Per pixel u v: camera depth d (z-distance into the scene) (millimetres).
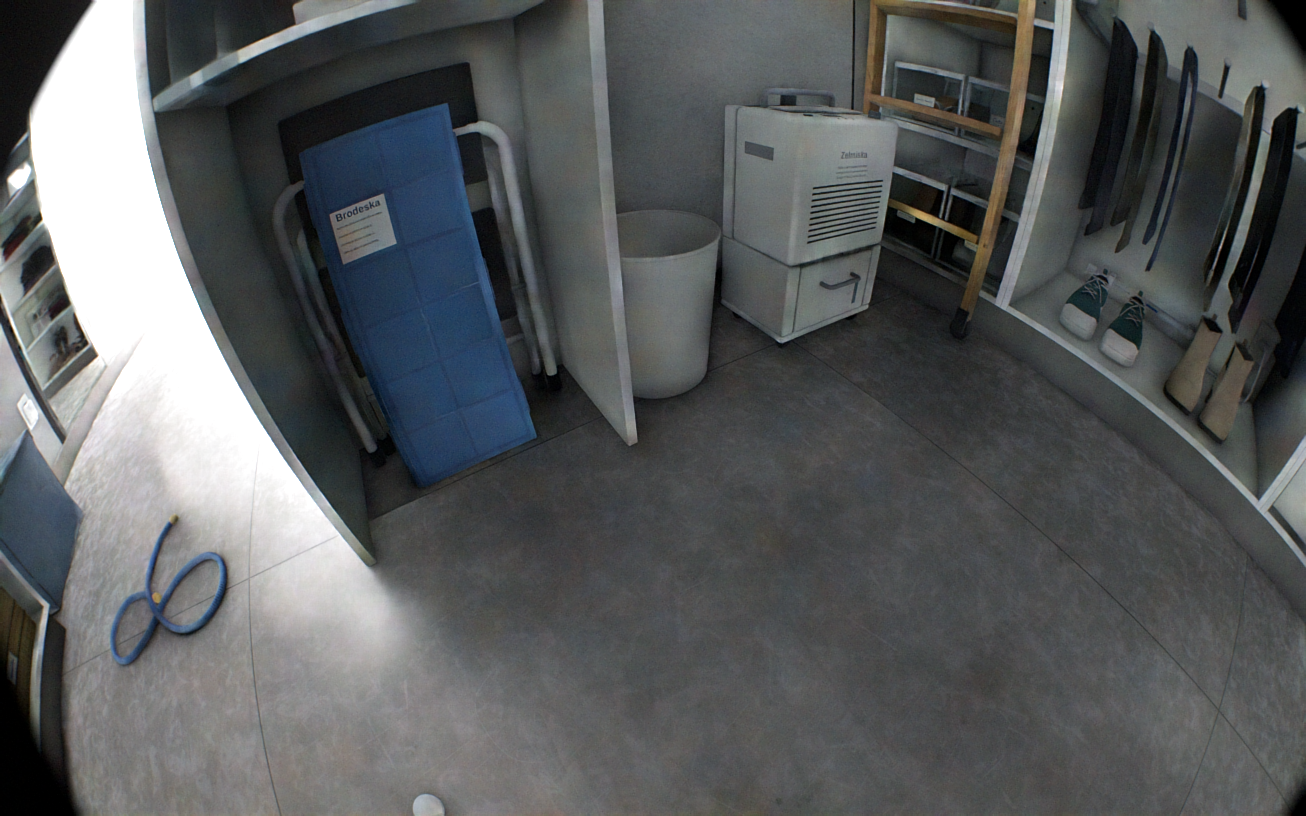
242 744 369
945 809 372
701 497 736
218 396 971
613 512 716
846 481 752
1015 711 445
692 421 862
